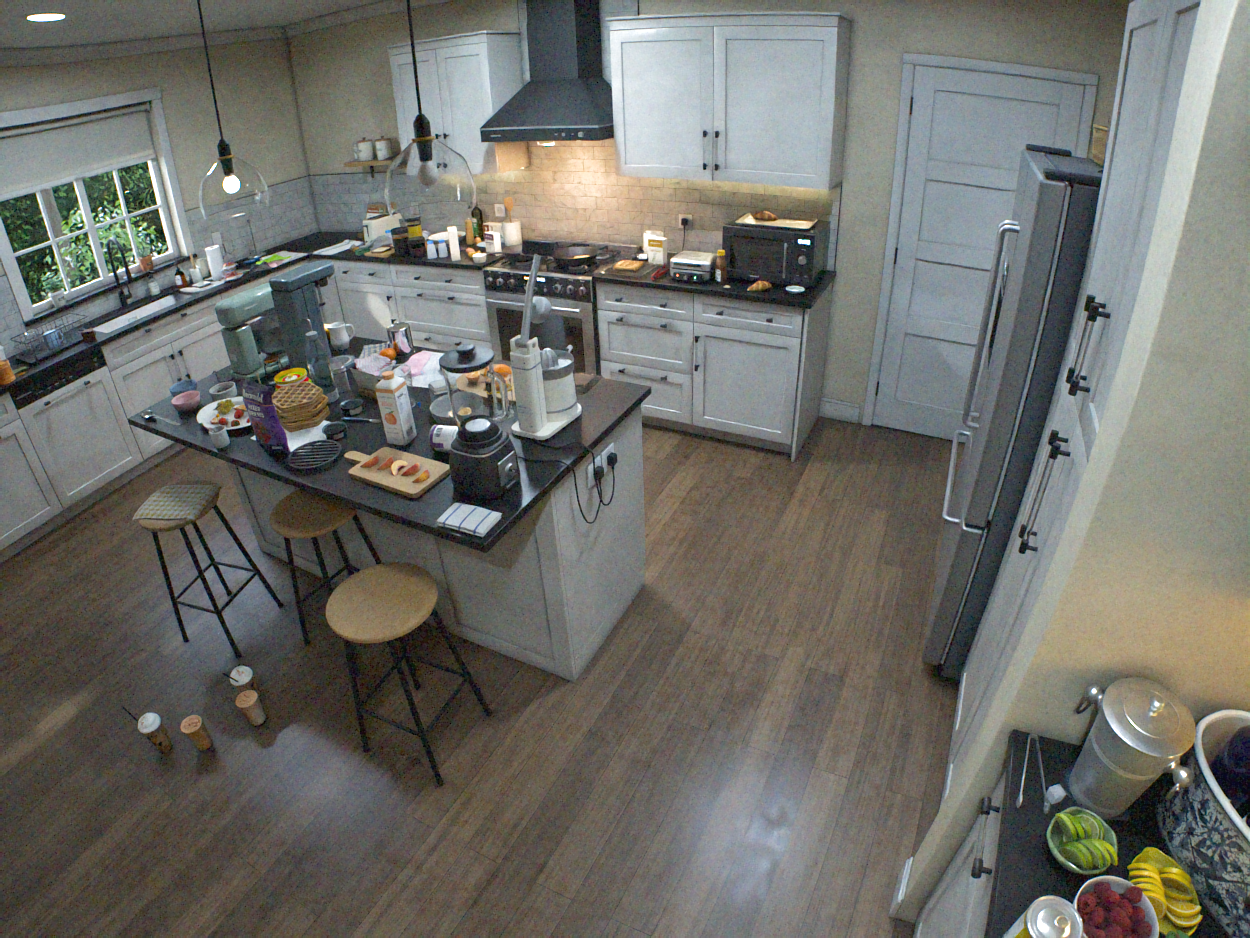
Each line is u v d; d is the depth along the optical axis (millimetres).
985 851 1157
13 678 2384
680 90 3242
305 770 2136
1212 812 819
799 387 3507
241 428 2311
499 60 3664
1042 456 1744
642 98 3345
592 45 3522
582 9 3353
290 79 4620
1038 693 1117
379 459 2050
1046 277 1605
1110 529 919
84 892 1661
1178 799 905
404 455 2071
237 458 2127
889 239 3477
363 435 2228
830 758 2162
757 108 3130
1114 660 1015
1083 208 1478
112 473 3593
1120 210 1218
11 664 2452
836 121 3072
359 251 4402
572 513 2188
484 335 4274
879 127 3219
